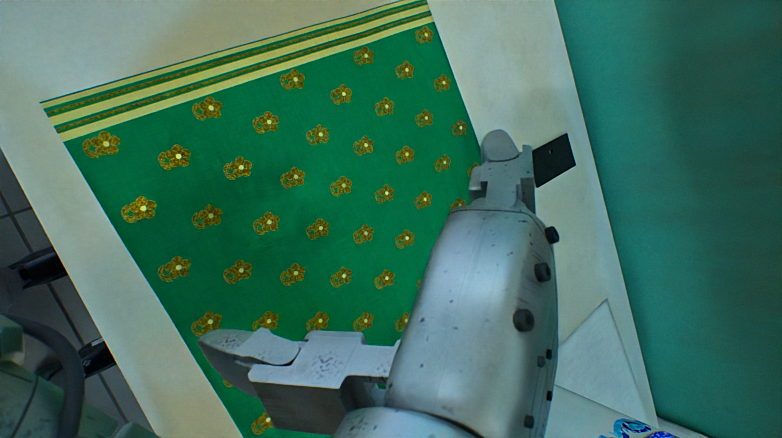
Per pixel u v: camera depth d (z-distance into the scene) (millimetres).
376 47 420
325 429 146
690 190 560
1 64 279
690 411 696
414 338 120
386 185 427
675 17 496
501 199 157
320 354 146
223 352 159
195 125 338
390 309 430
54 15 293
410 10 440
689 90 515
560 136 554
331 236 398
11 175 907
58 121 294
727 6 453
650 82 548
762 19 434
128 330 318
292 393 139
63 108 295
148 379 326
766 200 494
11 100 282
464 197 478
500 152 196
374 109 419
